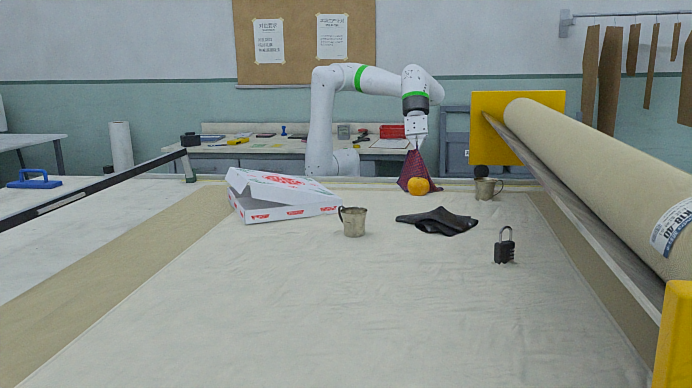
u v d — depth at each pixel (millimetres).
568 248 1368
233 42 3714
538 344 924
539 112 1449
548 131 1228
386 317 1028
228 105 3838
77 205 1868
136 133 4002
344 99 3702
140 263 1324
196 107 3878
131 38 3816
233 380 839
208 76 3804
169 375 855
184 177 2235
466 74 3537
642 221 652
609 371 844
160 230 1573
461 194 1900
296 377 843
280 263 1304
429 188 1918
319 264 1293
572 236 1455
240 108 3830
